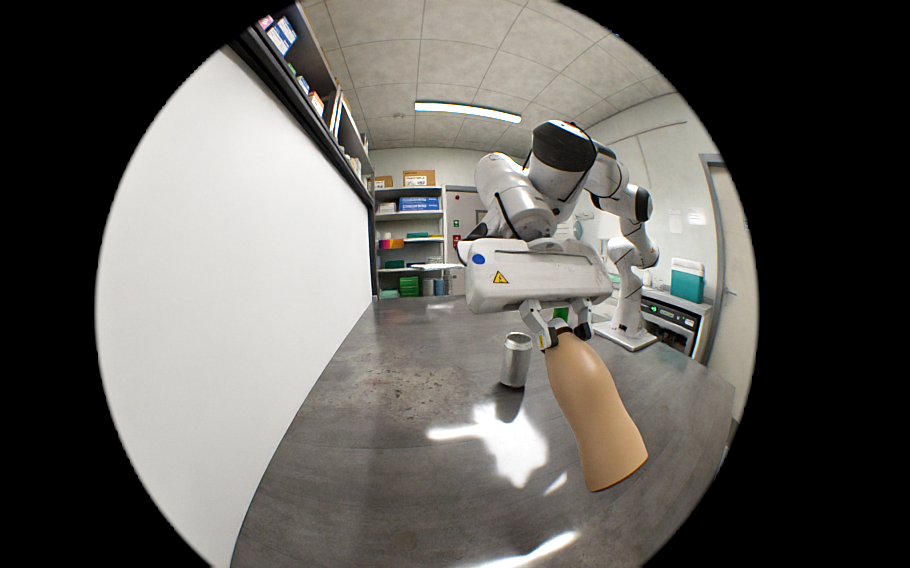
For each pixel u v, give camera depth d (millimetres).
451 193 4222
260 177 226
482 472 231
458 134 2143
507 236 240
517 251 201
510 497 181
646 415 218
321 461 241
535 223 210
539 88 941
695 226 450
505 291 178
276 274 323
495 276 184
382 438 306
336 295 686
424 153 2566
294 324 390
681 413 153
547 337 170
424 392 438
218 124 81
